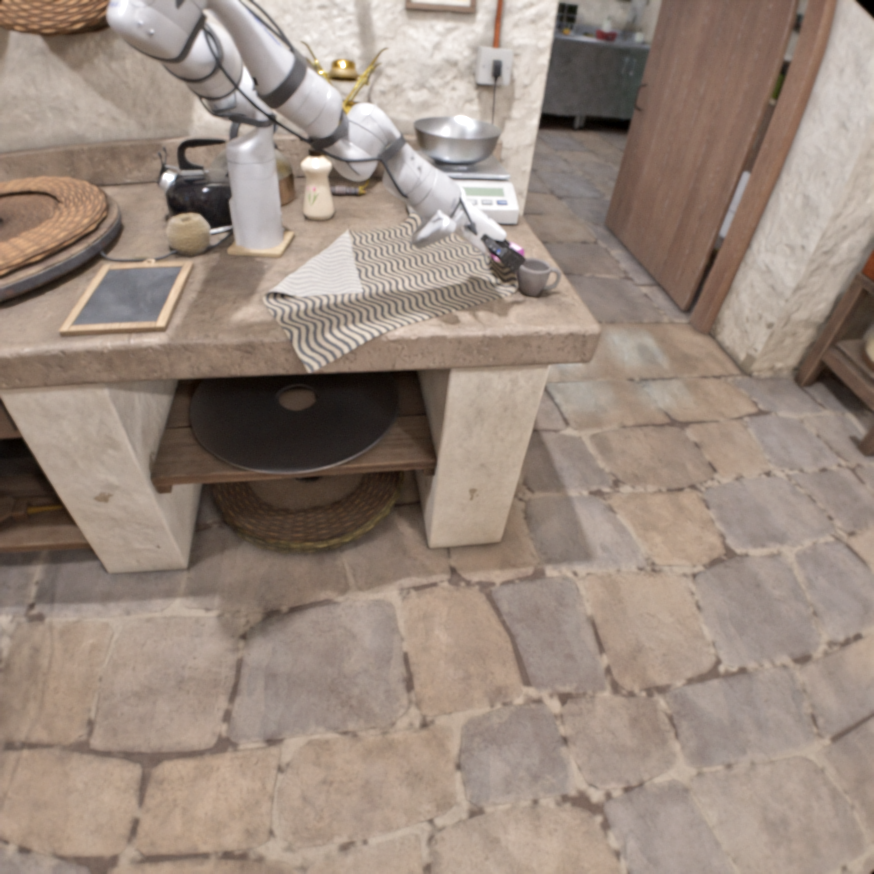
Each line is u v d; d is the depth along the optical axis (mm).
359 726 1175
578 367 2248
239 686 1218
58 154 1254
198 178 1090
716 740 1186
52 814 967
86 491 1161
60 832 945
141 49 517
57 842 929
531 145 1491
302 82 615
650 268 2929
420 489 1634
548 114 5843
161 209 1224
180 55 539
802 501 1770
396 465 1285
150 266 987
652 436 1960
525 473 1781
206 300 928
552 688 1268
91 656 1230
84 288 941
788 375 2332
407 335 899
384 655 1300
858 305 1978
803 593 1497
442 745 1158
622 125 5951
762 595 1486
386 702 1218
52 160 1261
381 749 1143
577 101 5177
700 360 2361
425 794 1082
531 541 1584
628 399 2110
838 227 1813
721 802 1083
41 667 1194
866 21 1389
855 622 1429
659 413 2061
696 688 1279
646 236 2947
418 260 1089
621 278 2908
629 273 2959
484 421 1196
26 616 1286
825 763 1140
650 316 2616
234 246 1067
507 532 1599
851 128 1615
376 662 1285
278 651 1287
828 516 1730
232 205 1012
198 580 1410
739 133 2112
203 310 903
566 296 1024
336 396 1418
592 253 3115
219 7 522
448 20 1235
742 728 1207
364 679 1253
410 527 1585
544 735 1184
